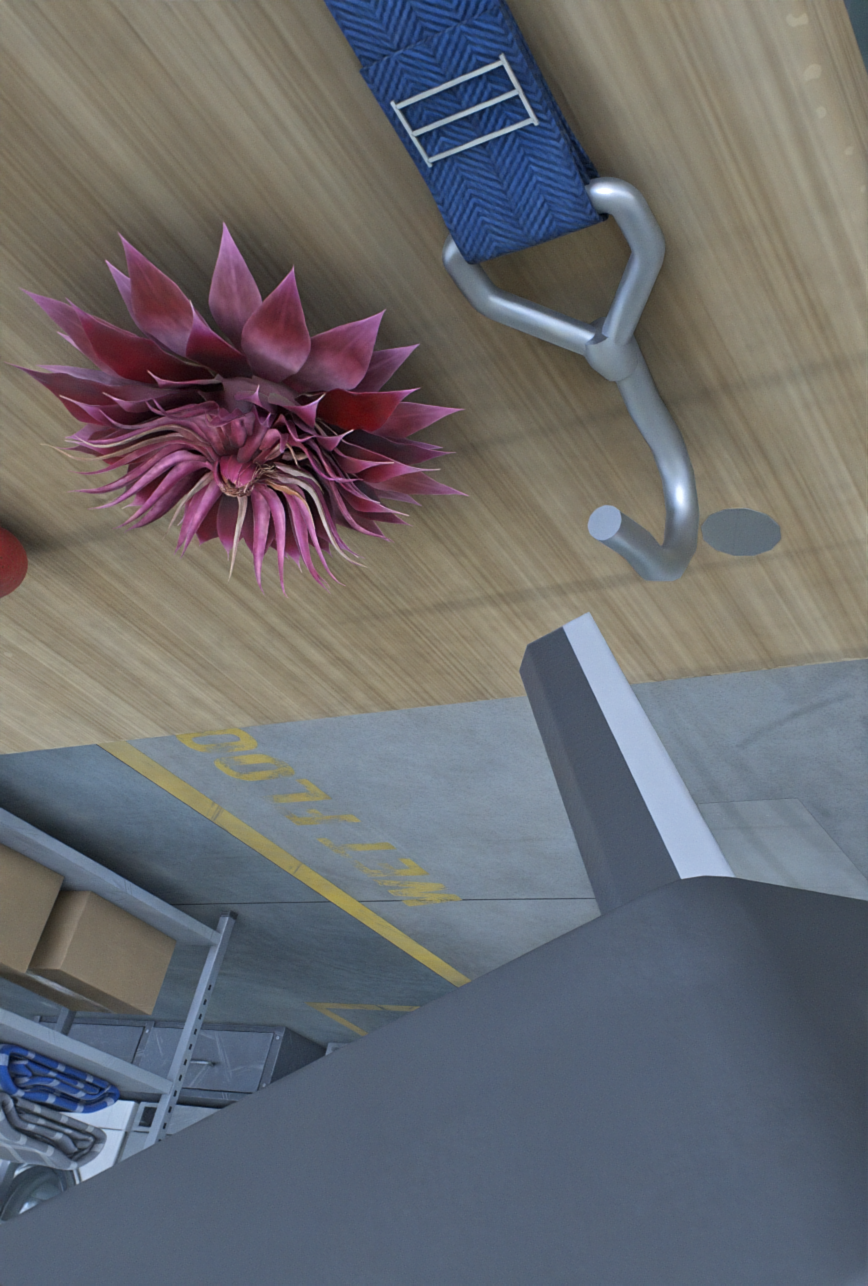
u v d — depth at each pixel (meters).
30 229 0.250
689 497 0.254
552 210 0.206
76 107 0.223
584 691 0.108
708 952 0.057
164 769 2.588
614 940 0.061
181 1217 0.060
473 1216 0.052
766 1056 0.052
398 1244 0.053
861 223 0.211
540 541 0.304
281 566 0.273
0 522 0.347
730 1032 0.053
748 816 2.227
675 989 0.056
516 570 0.316
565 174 0.201
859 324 0.228
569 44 0.194
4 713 0.460
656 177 0.211
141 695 0.424
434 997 3.664
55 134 0.229
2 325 0.276
